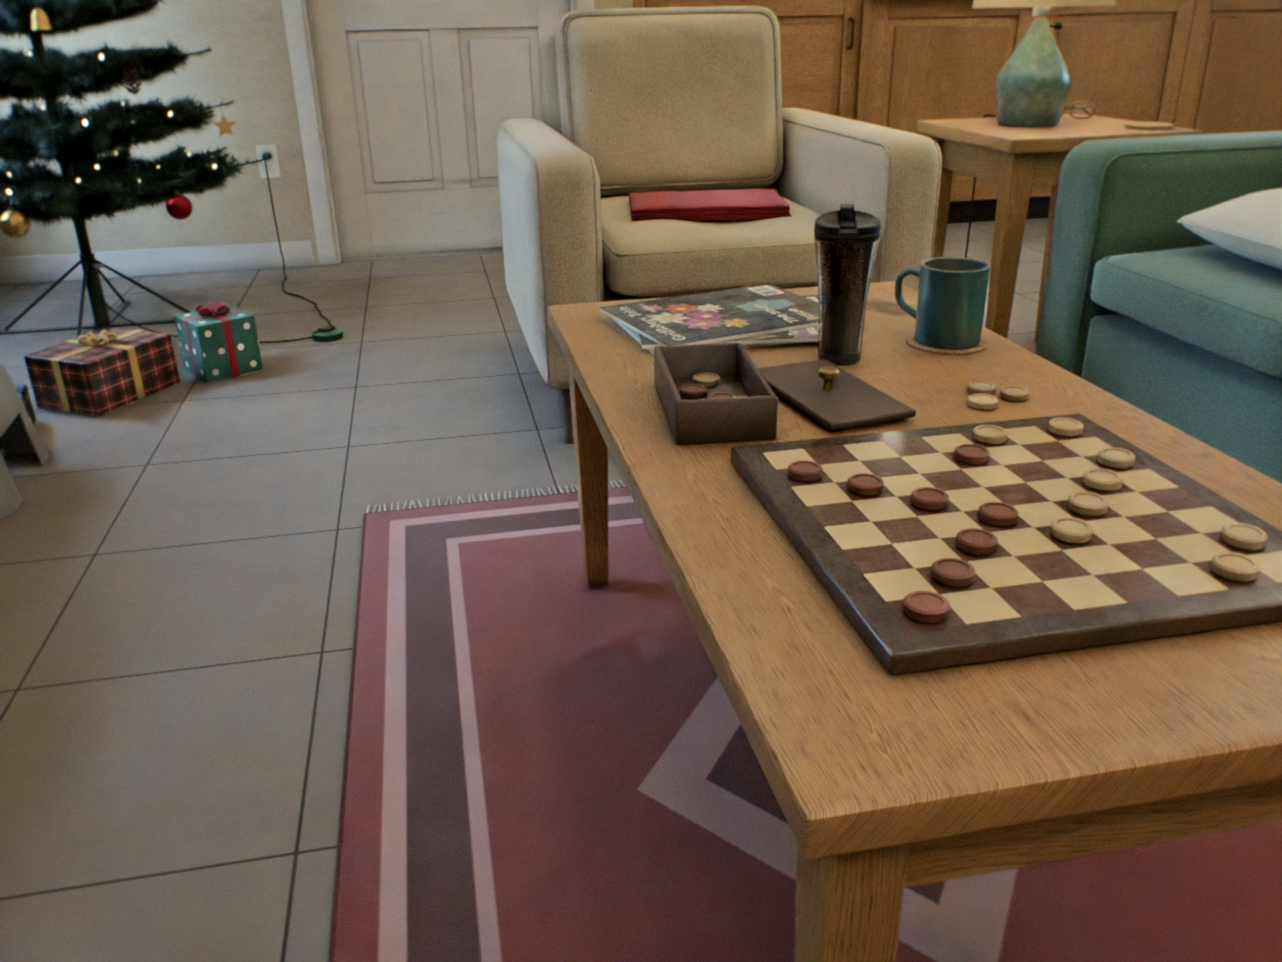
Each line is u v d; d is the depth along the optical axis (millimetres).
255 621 1591
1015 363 1236
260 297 3472
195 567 1753
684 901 1065
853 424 1041
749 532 847
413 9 3713
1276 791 670
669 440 1034
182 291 3572
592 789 1221
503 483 2045
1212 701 630
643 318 1384
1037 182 2266
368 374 2692
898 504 853
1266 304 1562
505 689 1407
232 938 1040
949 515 832
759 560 803
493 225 4066
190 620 1597
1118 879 1080
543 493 1991
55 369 2428
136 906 1080
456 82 3836
